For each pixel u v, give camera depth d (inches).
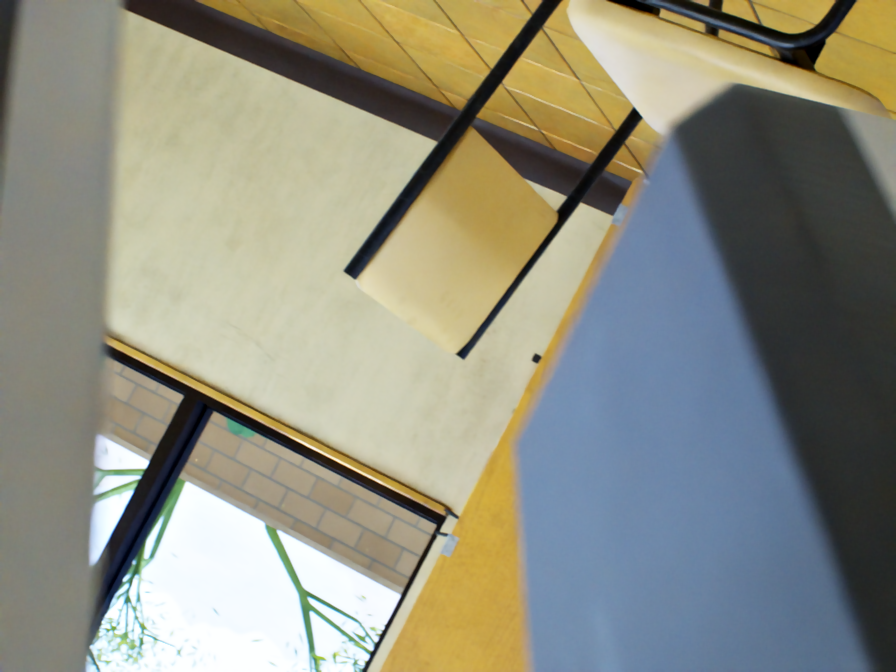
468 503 183.41
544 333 209.87
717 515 2.50
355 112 223.41
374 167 220.94
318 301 218.94
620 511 2.81
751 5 139.48
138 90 232.98
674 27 91.26
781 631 2.28
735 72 89.80
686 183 2.81
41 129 2.24
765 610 2.33
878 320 2.47
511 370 209.97
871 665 2.07
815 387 2.39
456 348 105.75
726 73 90.25
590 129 197.58
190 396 224.26
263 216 223.70
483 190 99.32
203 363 221.39
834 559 2.19
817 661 2.18
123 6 236.33
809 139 2.82
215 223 225.37
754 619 2.35
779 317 2.51
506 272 105.26
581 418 3.03
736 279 2.60
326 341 217.43
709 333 2.63
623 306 2.95
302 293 219.79
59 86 2.33
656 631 2.61
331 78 225.21
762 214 2.67
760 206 2.68
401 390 213.26
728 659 2.39
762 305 2.54
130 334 225.16
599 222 211.10
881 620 2.10
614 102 182.99
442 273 100.67
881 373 2.37
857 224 2.66
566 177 213.34
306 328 218.56
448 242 99.53
